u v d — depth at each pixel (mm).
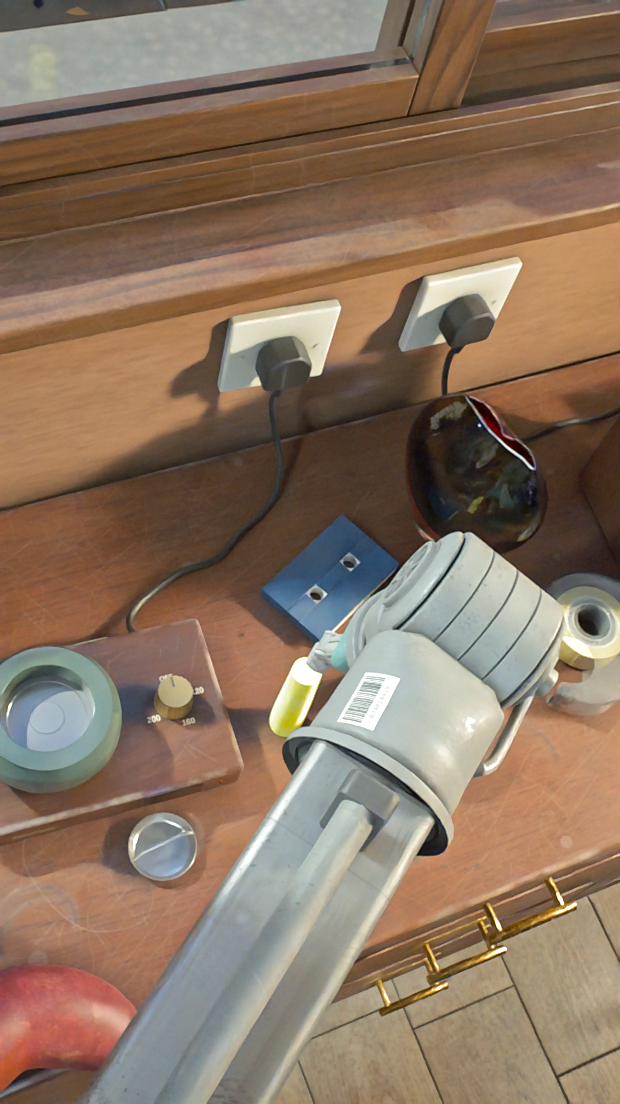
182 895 870
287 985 469
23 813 844
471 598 559
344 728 525
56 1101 1232
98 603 968
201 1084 407
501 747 577
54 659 848
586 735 981
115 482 1026
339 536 1018
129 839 874
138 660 912
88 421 947
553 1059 1592
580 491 1096
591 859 949
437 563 566
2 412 894
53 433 943
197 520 1019
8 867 860
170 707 878
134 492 1022
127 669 907
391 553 1033
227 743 892
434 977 1188
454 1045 1580
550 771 961
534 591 577
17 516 994
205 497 1031
